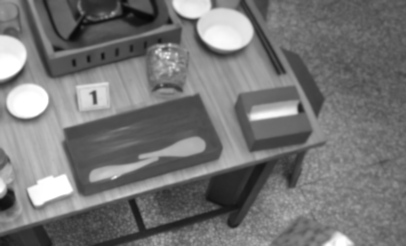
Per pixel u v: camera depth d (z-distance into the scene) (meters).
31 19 1.428
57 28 1.335
